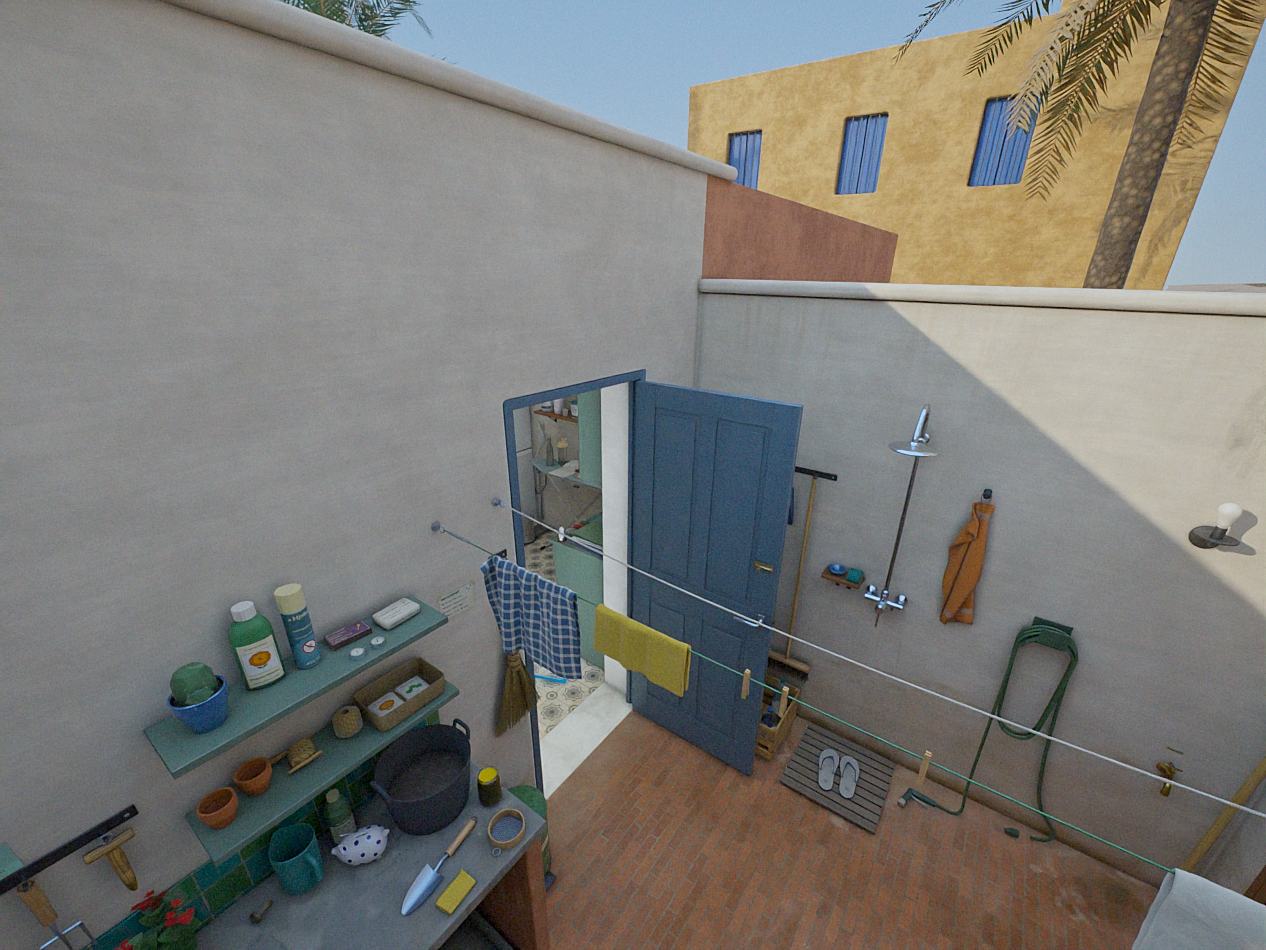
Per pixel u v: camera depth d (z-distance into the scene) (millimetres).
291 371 1315
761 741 2997
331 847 1667
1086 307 1933
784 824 2670
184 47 1028
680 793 2818
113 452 1084
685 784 2868
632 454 2730
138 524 1144
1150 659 2165
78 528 1068
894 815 2725
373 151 1347
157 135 1026
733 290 2675
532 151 1738
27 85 888
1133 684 2227
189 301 1124
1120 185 5724
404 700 1719
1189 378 1847
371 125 1329
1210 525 1934
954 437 2329
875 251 5437
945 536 2480
